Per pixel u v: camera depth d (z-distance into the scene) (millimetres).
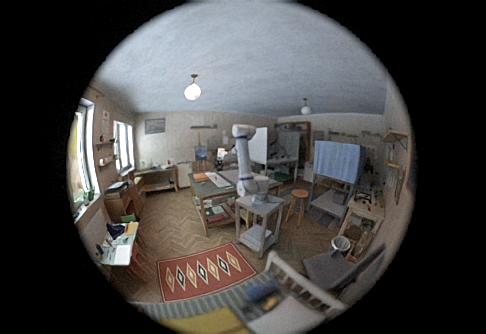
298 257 1267
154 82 1361
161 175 3531
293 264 1168
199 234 1779
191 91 1468
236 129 1181
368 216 886
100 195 939
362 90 1127
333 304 244
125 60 521
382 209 796
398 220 291
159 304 333
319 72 1186
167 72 1202
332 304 250
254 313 407
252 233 1542
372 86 835
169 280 841
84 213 468
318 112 3501
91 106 609
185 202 2813
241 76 1681
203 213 1646
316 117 3798
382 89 710
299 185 3914
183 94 2233
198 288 839
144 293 514
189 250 1409
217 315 376
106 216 1003
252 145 3682
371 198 1127
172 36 532
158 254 1191
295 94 2308
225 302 502
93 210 700
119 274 548
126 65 617
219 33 651
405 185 302
